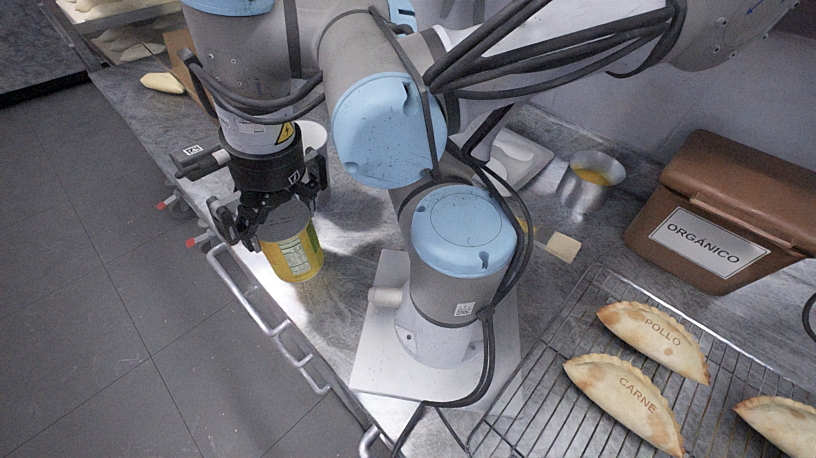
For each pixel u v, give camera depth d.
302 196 0.402
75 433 1.118
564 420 0.351
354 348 0.420
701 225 0.420
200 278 1.500
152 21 1.192
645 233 0.484
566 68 0.188
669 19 0.175
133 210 1.751
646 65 0.194
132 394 1.196
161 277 1.500
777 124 0.435
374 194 0.593
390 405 0.379
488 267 0.253
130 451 1.089
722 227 0.405
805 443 0.319
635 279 0.490
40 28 2.218
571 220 0.561
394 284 0.464
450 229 0.263
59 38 2.303
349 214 0.562
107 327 1.350
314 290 0.470
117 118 2.277
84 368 1.249
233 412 1.165
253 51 0.226
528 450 0.354
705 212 0.404
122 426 1.133
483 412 0.370
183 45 0.689
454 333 0.347
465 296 0.285
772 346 0.430
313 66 0.245
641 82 0.516
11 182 1.869
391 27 0.217
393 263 0.486
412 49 0.174
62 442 1.102
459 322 0.330
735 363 0.415
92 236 1.639
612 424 0.371
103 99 2.426
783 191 0.383
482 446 0.356
